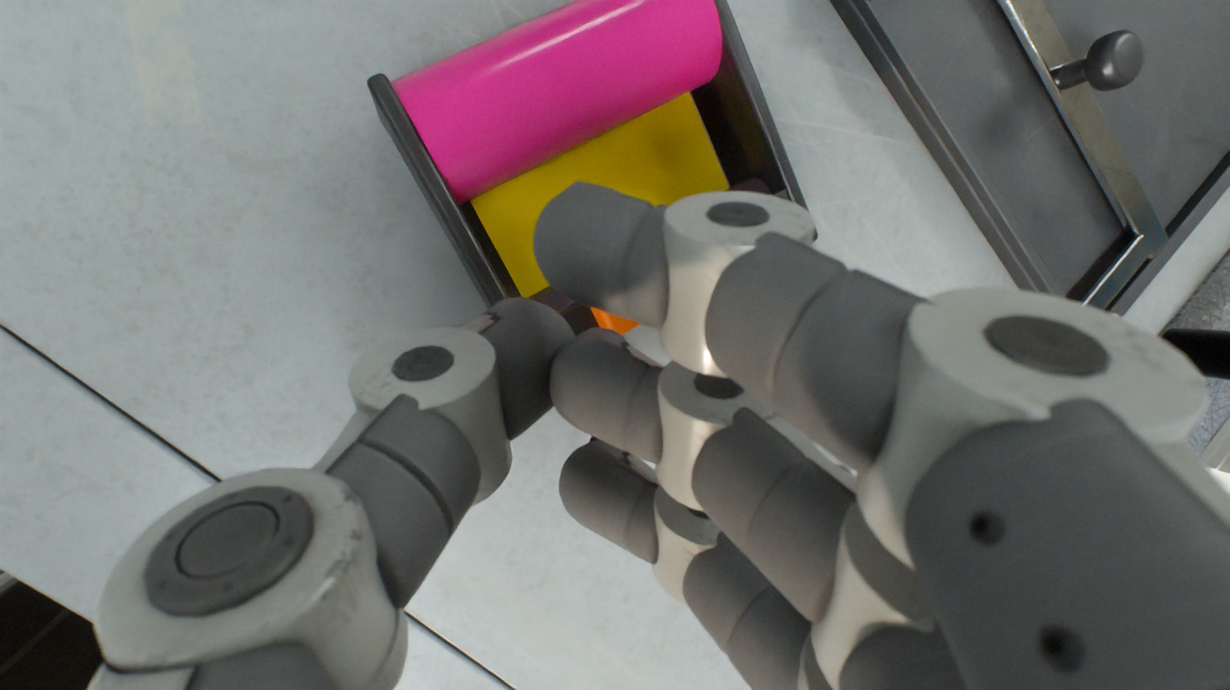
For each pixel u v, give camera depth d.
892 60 0.235
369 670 0.076
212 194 0.184
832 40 0.239
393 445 0.086
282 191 0.190
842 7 0.233
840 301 0.064
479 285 0.175
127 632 0.061
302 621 0.063
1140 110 0.279
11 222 0.171
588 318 0.182
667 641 0.253
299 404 0.199
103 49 0.172
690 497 0.103
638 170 0.207
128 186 0.178
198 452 0.192
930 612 0.064
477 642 0.228
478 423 0.101
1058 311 0.058
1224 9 0.286
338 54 0.189
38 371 0.177
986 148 0.256
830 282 0.067
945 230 0.267
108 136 0.175
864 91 0.246
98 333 0.180
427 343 0.108
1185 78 0.285
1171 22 0.277
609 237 0.088
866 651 0.066
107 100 0.174
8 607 0.575
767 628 0.097
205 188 0.184
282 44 0.185
